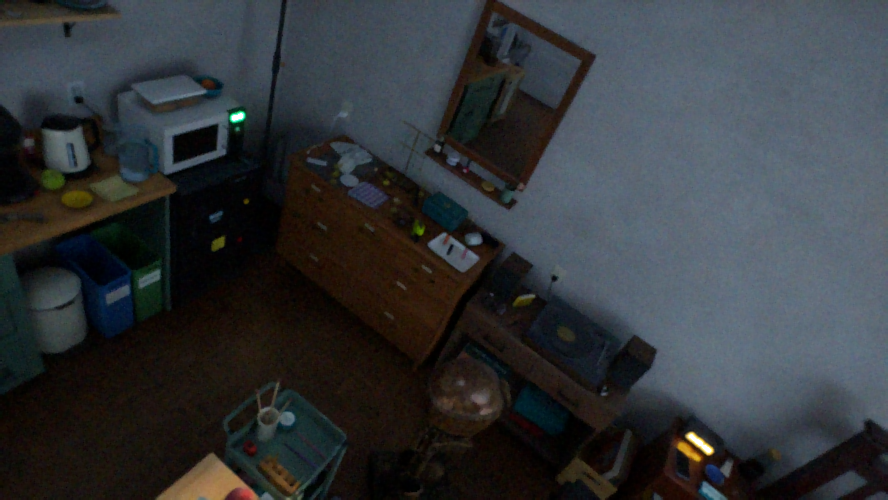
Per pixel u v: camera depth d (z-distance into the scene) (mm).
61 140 1953
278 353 2830
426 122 2754
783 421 2428
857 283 2024
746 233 2158
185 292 2756
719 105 2009
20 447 2109
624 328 2662
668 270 2404
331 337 3026
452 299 2573
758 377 2399
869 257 1966
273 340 2879
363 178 2809
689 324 2465
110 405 2343
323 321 3091
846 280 2039
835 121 1842
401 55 2658
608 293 2623
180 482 1550
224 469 1617
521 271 2595
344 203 2685
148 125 2217
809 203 1992
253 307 2995
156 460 2244
